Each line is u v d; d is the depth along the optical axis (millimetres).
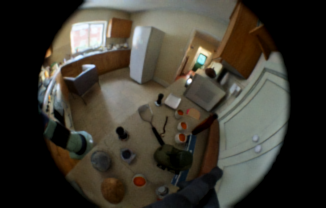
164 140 356
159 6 834
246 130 187
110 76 2008
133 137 317
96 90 1405
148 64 1820
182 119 502
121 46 2019
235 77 477
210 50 2774
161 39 1503
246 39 145
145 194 120
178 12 890
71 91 697
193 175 226
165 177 208
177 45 1525
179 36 1348
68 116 494
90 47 1179
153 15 1161
